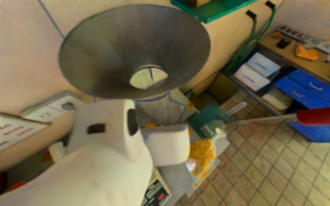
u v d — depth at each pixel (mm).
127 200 71
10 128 391
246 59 1615
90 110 107
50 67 342
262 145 1367
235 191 1137
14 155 505
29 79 331
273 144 1375
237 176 1202
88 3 290
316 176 1214
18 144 475
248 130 1458
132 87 274
